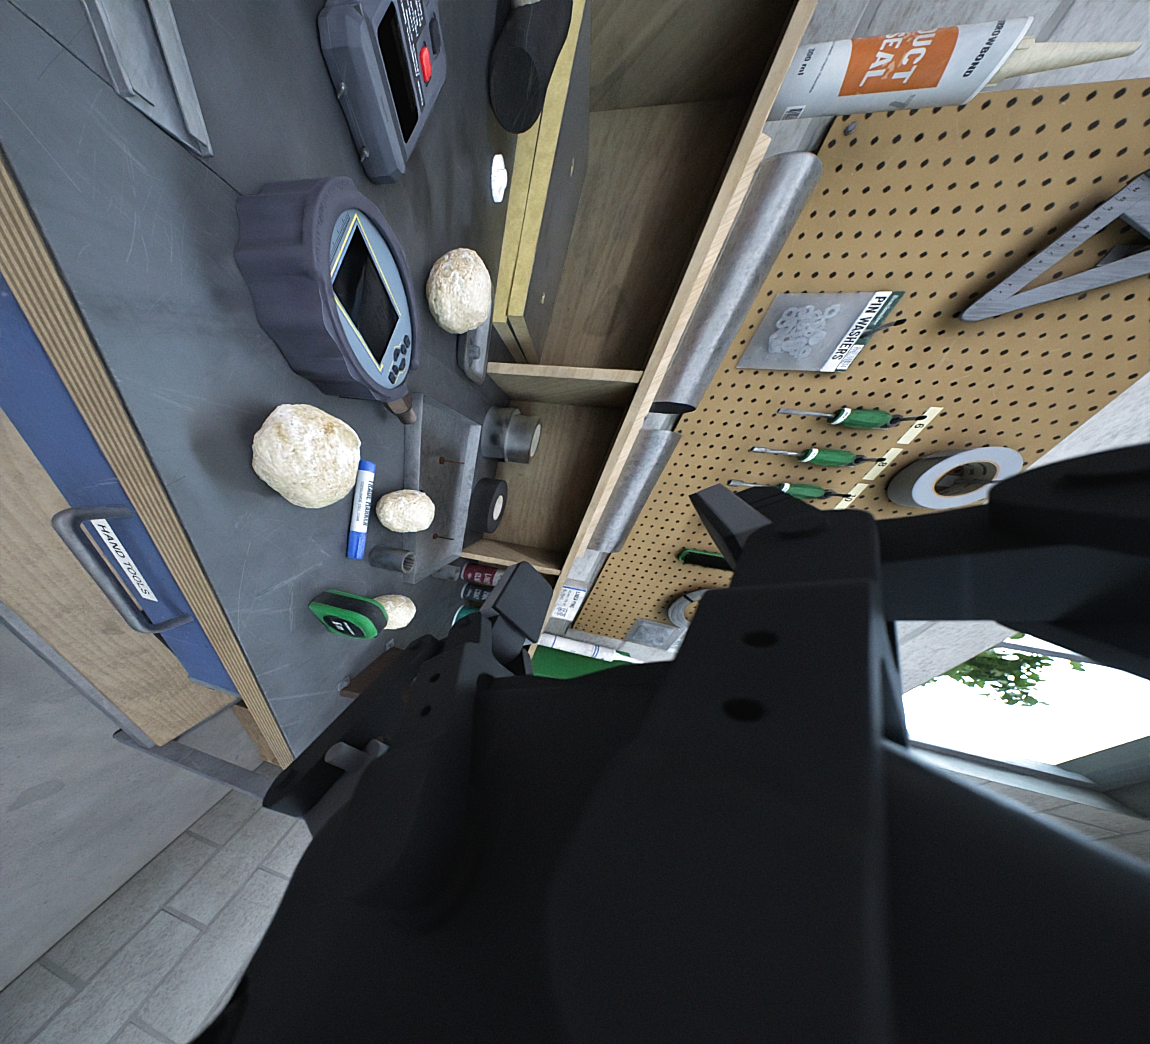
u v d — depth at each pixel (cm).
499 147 32.9
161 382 15.3
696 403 50.2
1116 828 87.4
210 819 130.9
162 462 16.4
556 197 40.0
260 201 15.1
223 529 20.6
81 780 86.1
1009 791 90.3
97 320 12.8
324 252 15.4
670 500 70.5
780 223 37.5
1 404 20.5
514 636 8.7
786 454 58.1
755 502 6.2
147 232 13.2
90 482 22.6
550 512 78.3
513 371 48.9
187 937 99.6
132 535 25.0
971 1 34.7
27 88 9.9
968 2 34.8
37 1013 83.8
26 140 10.2
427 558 55.2
